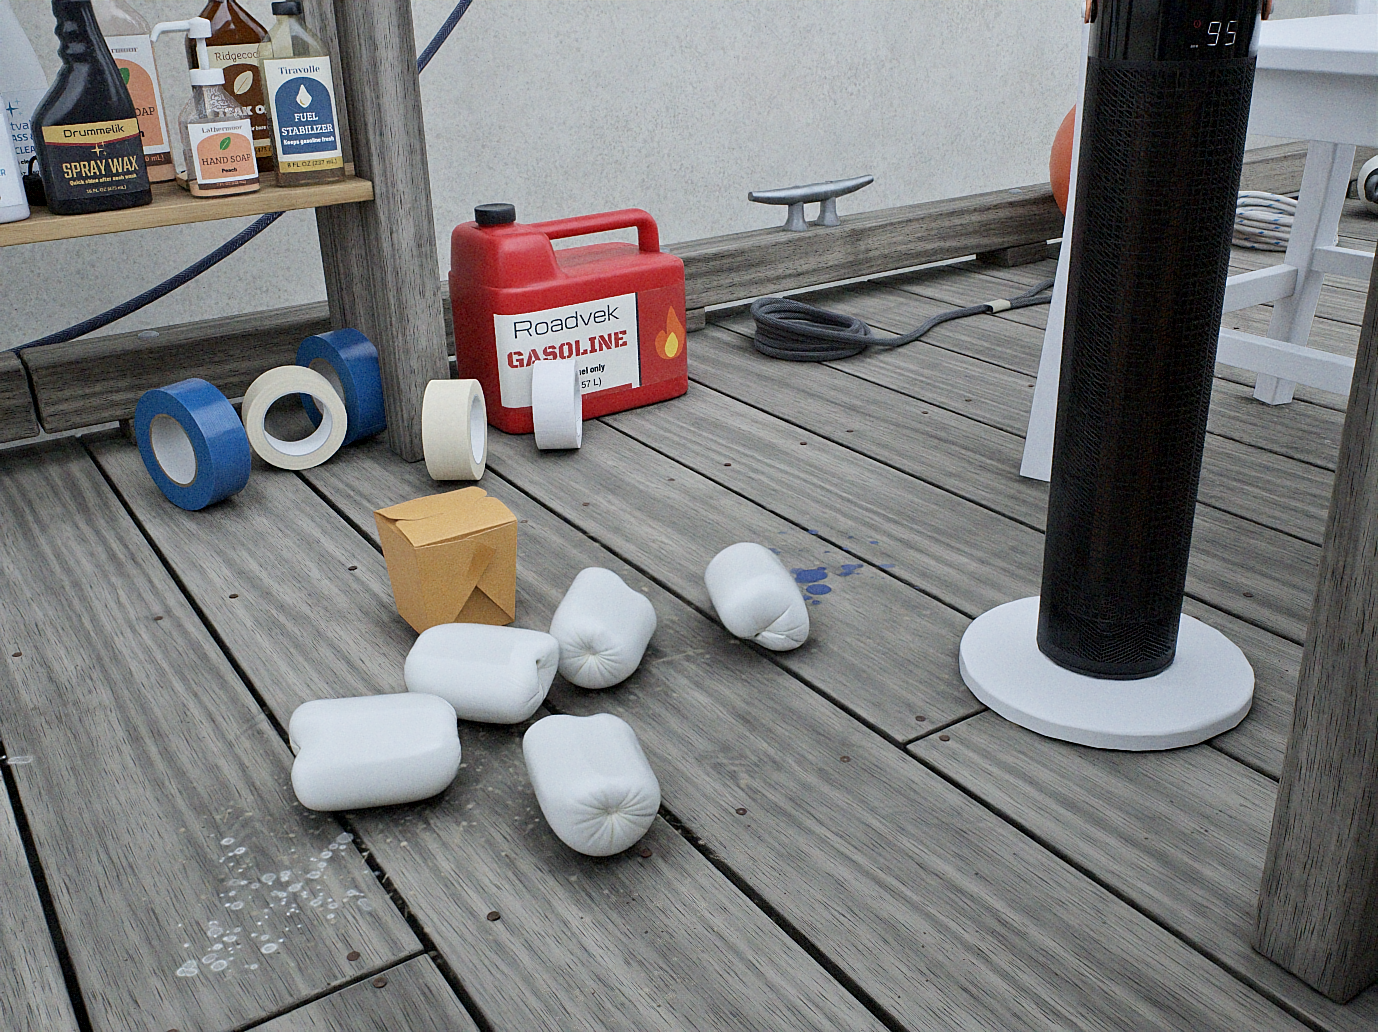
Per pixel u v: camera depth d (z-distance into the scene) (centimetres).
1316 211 154.6
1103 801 91.7
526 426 163.9
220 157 134.5
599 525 138.0
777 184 252.0
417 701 93.3
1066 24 279.8
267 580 128.3
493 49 212.6
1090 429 95.4
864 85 255.8
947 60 265.1
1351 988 73.3
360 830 91.2
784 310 202.2
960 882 84.2
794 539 133.4
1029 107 281.7
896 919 81.2
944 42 263.2
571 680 105.2
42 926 82.9
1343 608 67.2
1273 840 74.5
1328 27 127.4
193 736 102.7
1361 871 70.1
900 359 189.9
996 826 89.4
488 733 102.0
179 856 88.9
